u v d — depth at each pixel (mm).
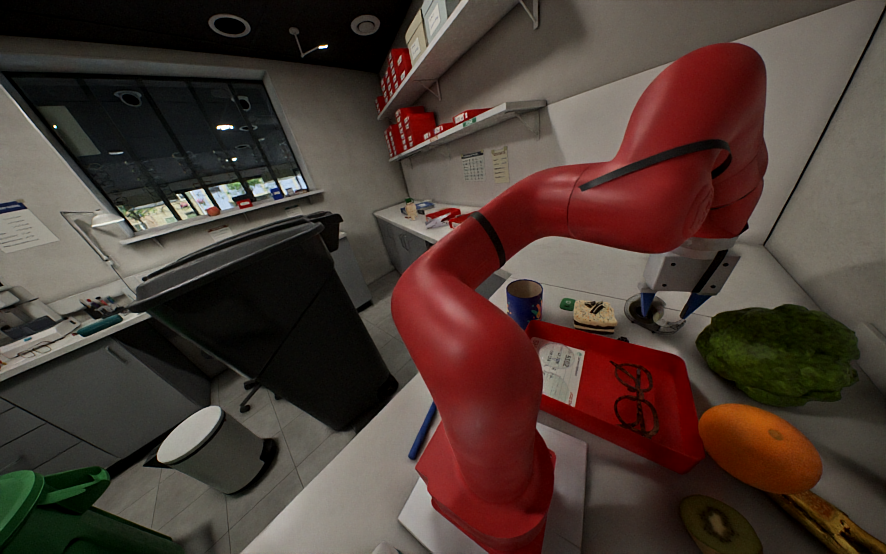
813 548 172
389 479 297
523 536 179
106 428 1134
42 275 1162
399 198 3100
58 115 1196
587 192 184
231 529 911
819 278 396
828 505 179
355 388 1202
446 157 1935
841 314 339
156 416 1287
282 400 1522
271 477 1082
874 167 329
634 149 157
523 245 261
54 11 920
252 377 851
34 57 1016
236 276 706
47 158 1106
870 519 176
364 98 2440
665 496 226
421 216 1941
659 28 603
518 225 238
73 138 1253
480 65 1229
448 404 120
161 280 616
